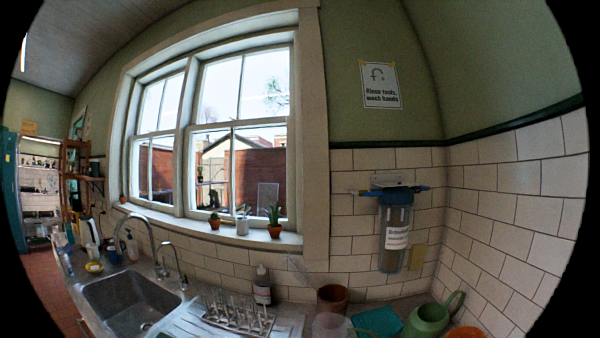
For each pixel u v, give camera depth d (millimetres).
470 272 267
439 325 190
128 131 966
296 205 687
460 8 242
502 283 126
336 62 606
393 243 407
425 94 536
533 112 113
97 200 860
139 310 410
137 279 516
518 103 159
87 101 1122
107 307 260
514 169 187
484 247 246
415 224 502
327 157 566
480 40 226
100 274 346
